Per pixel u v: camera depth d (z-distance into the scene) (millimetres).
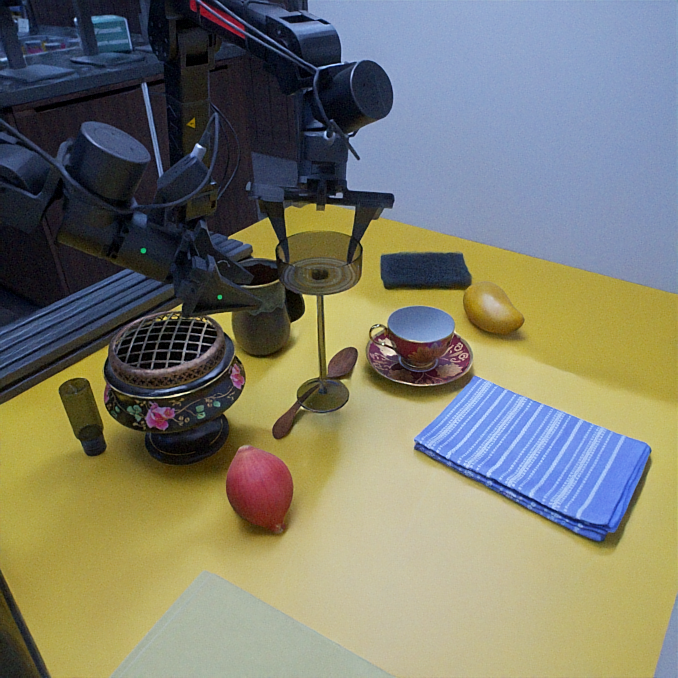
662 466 691
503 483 653
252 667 484
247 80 4022
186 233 599
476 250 1168
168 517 644
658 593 560
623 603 552
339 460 709
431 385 791
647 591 562
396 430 750
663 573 577
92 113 2046
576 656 513
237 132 2625
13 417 784
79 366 875
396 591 567
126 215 571
